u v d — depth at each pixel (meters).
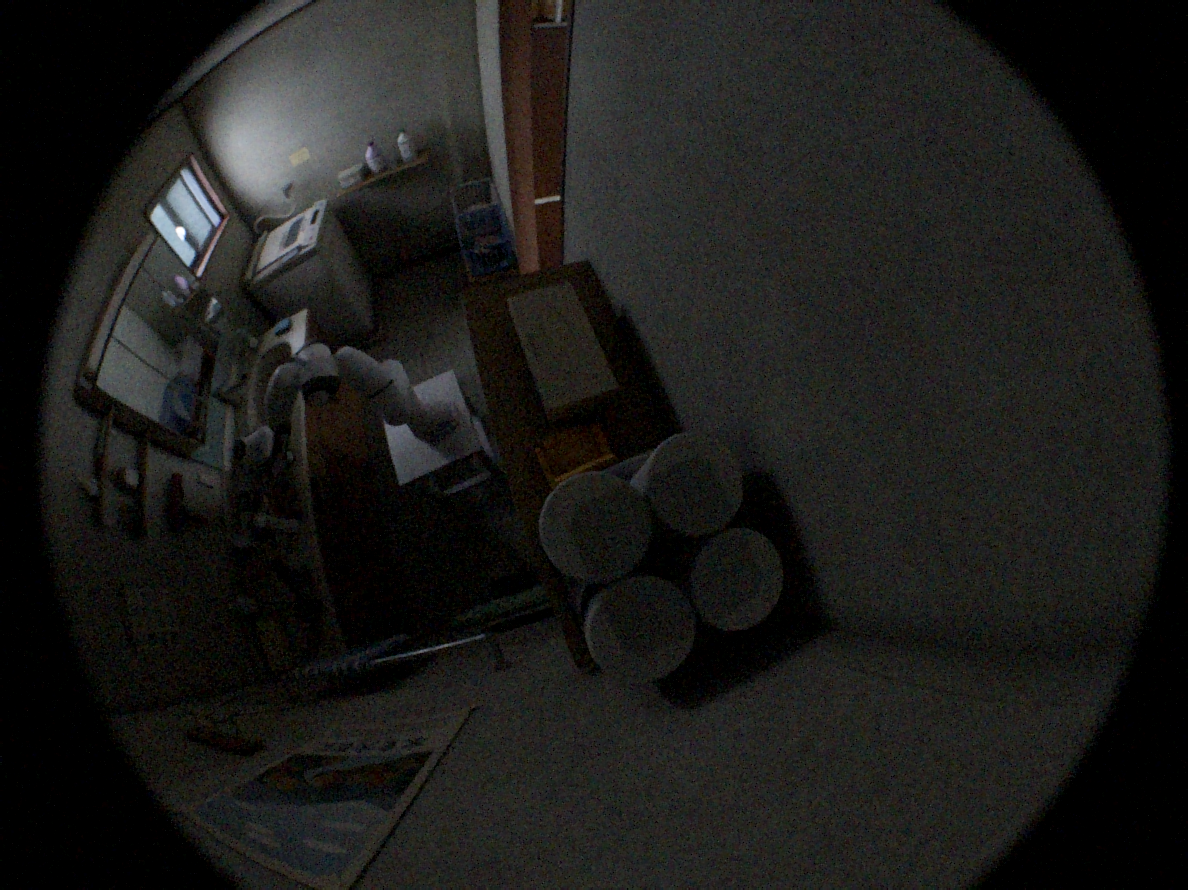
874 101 0.086
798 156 0.165
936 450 0.159
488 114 1.258
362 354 0.879
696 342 0.417
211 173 0.585
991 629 0.115
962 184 0.073
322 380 0.762
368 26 0.456
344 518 1.373
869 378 0.199
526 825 0.158
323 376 0.766
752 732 0.205
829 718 0.174
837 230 0.173
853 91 0.092
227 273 1.027
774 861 0.075
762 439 0.354
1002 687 0.078
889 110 0.082
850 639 0.264
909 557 0.195
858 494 0.240
